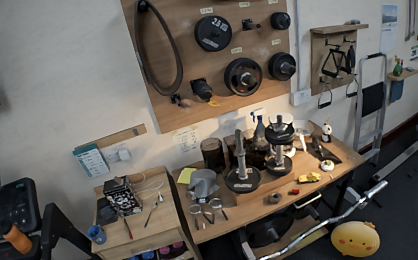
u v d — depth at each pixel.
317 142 1.144
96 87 0.952
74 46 0.831
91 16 0.797
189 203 1.038
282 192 0.984
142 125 1.104
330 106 1.520
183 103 1.121
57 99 0.908
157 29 0.906
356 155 1.063
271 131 0.903
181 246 1.152
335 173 1.000
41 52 0.784
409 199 1.507
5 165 0.937
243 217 0.914
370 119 1.706
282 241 1.468
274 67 1.110
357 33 1.283
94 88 0.951
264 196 0.988
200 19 0.924
